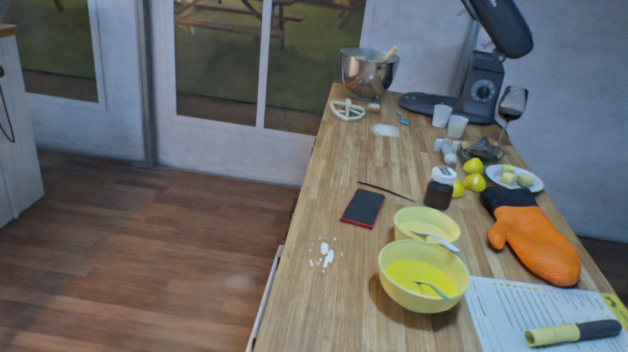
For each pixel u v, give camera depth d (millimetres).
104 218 2415
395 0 2391
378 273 830
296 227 930
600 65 2374
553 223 1068
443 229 946
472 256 912
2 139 2161
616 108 2452
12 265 2028
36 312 1812
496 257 919
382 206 1034
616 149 2556
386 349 676
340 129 1440
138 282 2026
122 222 2403
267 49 2577
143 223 2417
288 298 746
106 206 2515
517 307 792
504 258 919
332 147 1308
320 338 680
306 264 829
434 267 818
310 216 972
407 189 1134
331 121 1493
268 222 2562
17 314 1793
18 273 1989
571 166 2634
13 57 2150
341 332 695
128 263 2128
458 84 2493
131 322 1824
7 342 1675
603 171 2624
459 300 791
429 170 1247
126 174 2847
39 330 1738
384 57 1609
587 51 2350
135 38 2638
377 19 2444
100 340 1731
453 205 1089
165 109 2817
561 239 924
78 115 2902
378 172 1199
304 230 924
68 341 1710
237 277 2131
